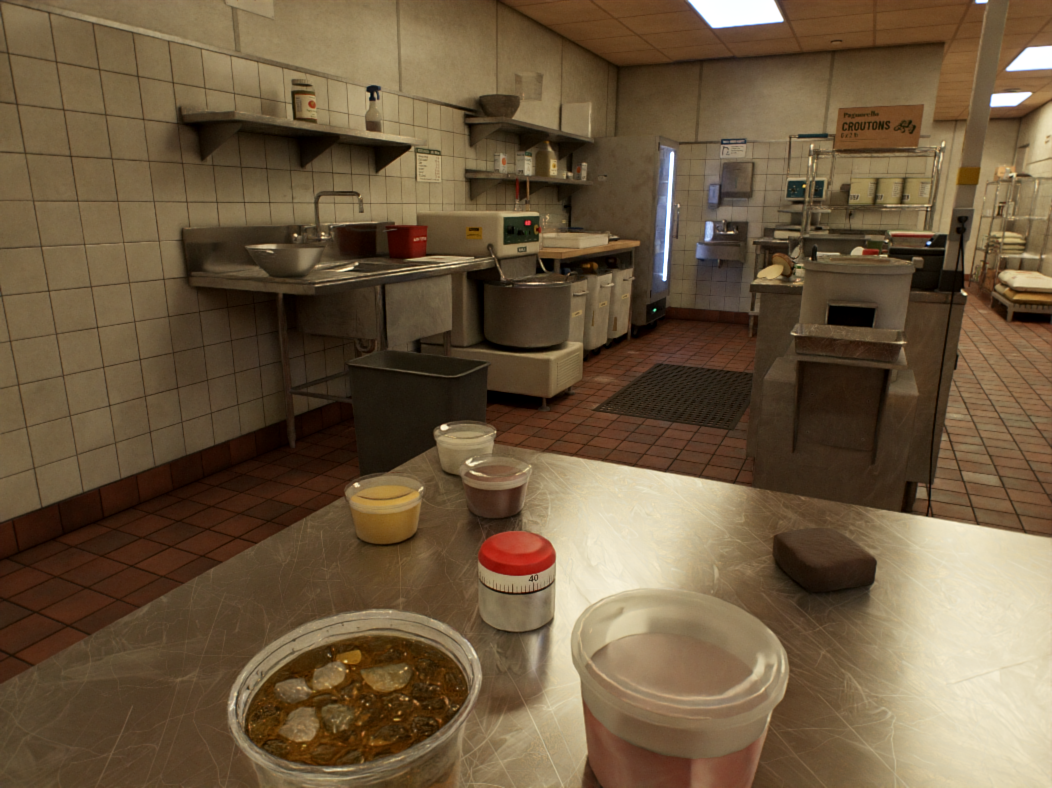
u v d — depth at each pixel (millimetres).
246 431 3386
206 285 2940
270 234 3339
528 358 4190
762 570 635
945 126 11609
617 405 4384
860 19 5418
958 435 3882
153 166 2783
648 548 673
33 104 2363
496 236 4081
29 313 2433
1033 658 514
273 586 601
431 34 4343
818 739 434
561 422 4048
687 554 663
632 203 6278
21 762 411
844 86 6533
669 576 623
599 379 5052
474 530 707
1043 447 3699
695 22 5550
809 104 6691
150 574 2363
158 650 514
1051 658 514
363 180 3934
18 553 2502
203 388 3129
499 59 5132
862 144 4623
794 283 2882
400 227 3918
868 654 517
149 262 2818
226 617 556
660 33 5918
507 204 5530
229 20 3017
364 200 3963
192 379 3071
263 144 3265
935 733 440
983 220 11687
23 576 2342
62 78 2436
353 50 3732
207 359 3129
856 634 541
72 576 2346
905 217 6569
